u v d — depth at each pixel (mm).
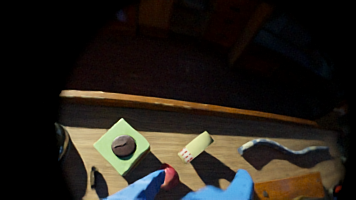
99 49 1192
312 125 362
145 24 1321
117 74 1164
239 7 1213
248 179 85
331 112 638
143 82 1229
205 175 212
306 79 2009
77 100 174
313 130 380
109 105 198
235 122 276
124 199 62
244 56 1583
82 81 1017
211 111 246
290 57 1678
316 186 264
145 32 1449
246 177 88
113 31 1303
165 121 223
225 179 221
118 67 1194
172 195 184
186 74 1454
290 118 324
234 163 239
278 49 1605
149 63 1338
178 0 1423
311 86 2197
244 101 1616
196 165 213
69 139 159
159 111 226
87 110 184
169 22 1334
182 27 1714
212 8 1273
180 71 1441
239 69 1793
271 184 223
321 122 694
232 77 1712
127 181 171
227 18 1331
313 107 2276
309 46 2097
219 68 1691
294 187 240
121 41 1326
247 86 1751
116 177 168
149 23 1304
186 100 1321
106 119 190
